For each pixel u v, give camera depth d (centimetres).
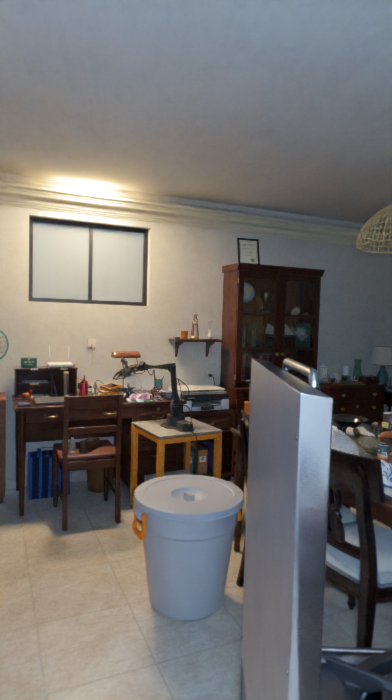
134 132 271.2
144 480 341.3
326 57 190.0
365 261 506.7
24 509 335.8
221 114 244.6
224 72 203.5
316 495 60.0
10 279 366.9
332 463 174.7
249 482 115.2
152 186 379.1
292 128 259.5
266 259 457.6
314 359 449.6
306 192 383.7
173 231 417.9
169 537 207.6
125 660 189.6
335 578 180.8
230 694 173.8
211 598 216.5
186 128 263.6
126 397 365.4
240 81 210.7
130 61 197.0
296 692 61.5
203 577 211.8
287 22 168.7
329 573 183.5
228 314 428.8
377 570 168.9
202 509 208.3
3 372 369.1
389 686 98.3
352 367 508.6
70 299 392.3
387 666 110.0
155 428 324.3
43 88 222.3
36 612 218.9
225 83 212.8
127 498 362.1
